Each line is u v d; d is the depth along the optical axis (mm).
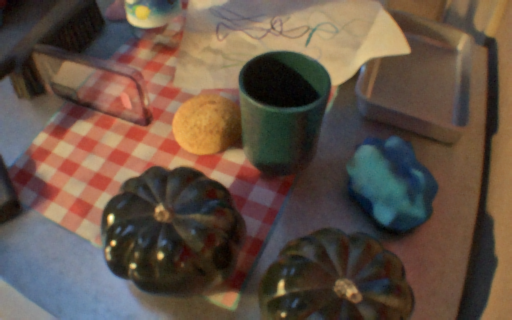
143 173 342
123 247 302
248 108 361
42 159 446
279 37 570
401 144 425
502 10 559
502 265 310
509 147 394
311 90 403
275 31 578
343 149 455
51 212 405
